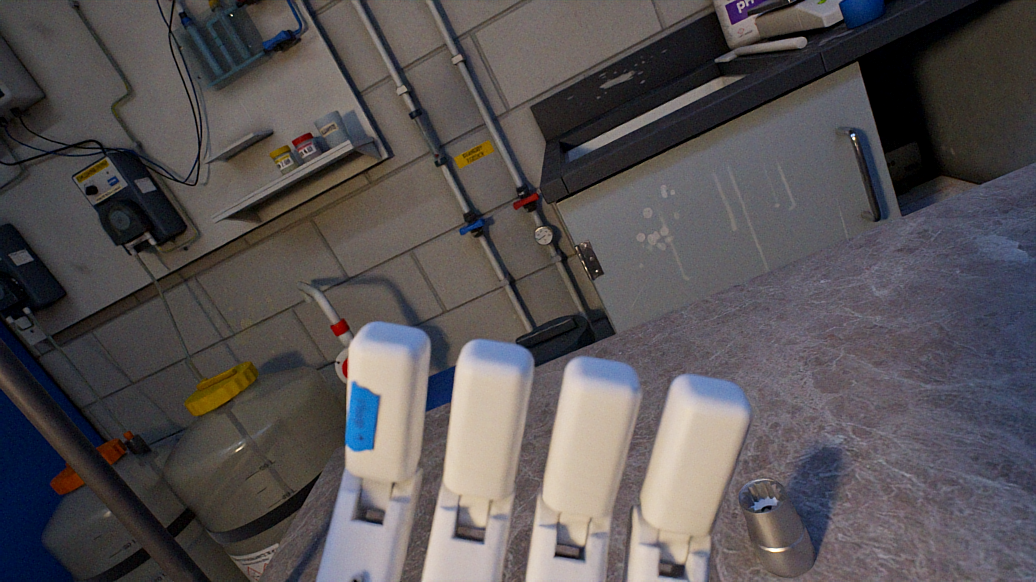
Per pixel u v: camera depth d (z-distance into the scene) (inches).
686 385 3.97
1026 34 30.99
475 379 3.85
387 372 3.90
